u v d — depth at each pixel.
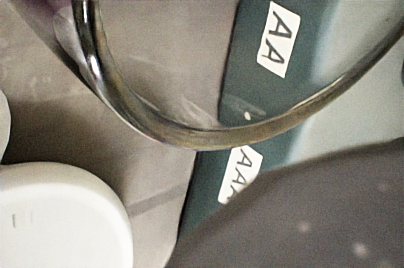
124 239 0.337
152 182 0.365
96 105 0.326
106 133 0.336
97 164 0.341
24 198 0.296
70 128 0.324
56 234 0.305
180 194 0.380
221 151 0.361
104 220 0.324
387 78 0.352
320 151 0.346
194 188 0.375
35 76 0.303
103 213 0.323
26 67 0.299
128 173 0.354
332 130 0.345
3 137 0.217
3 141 0.217
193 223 0.379
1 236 0.291
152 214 0.374
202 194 0.372
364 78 0.342
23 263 0.296
